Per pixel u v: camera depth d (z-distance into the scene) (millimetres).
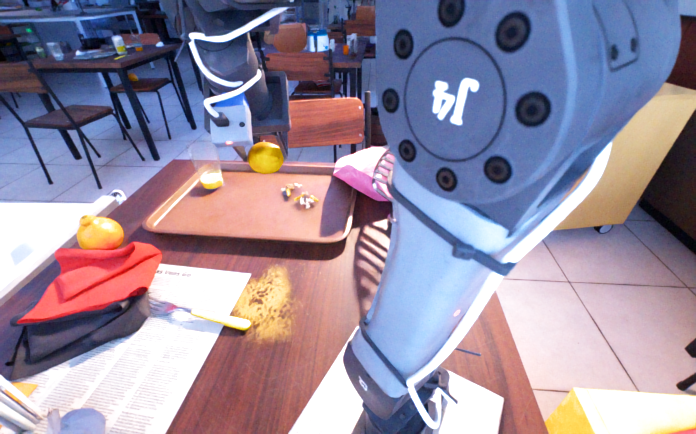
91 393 399
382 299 199
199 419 374
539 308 1386
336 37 2738
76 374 419
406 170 114
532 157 78
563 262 1607
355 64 2031
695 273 1532
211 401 390
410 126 105
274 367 423
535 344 1250
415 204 135
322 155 2658
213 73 299
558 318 1344
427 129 100
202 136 3043
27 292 535
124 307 473
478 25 76
